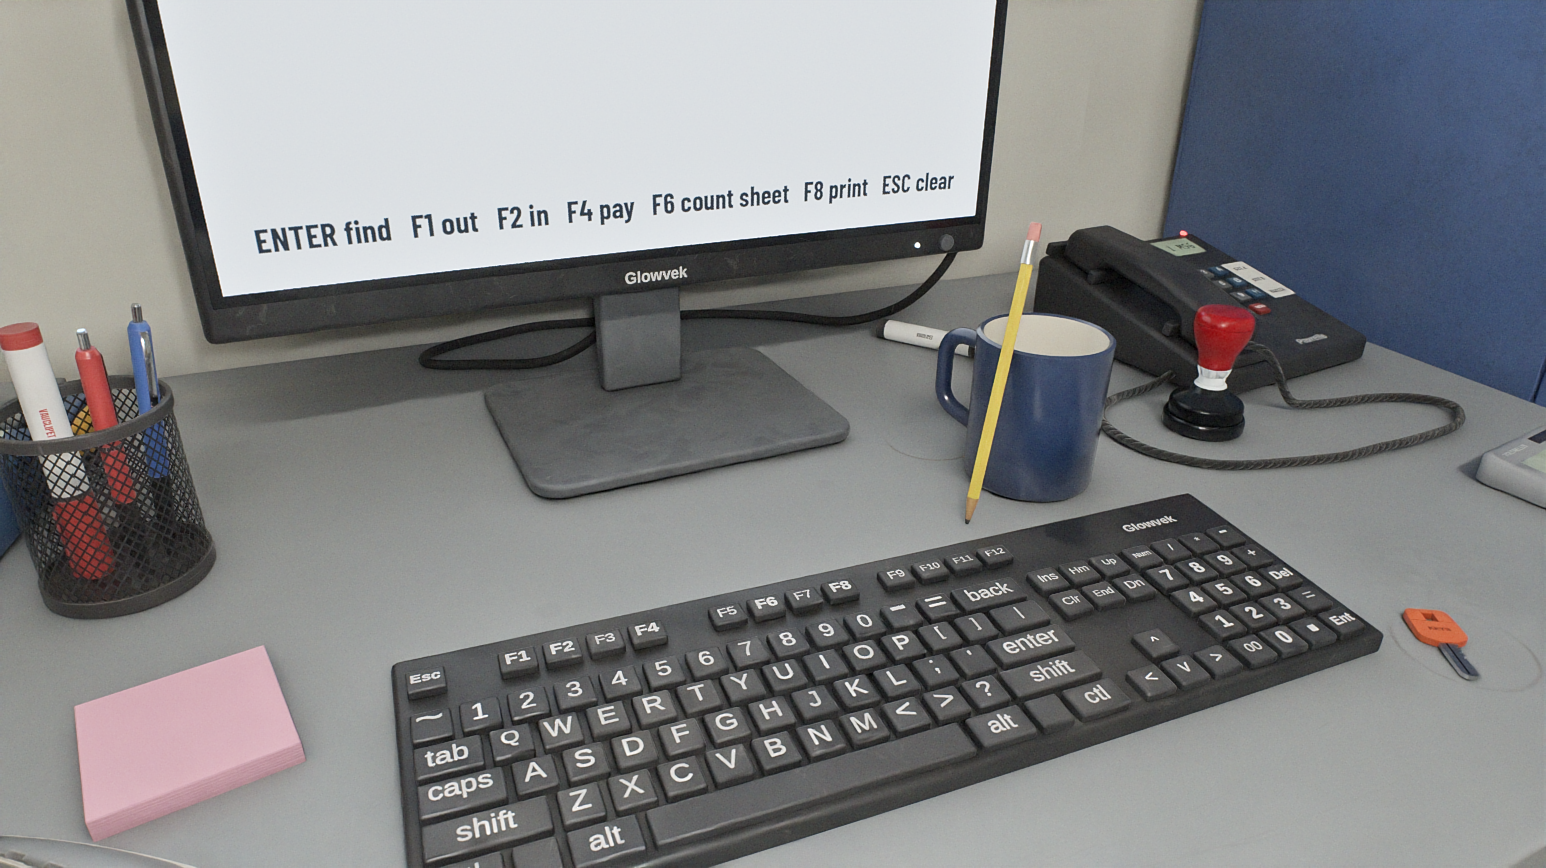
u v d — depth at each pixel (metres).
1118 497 0.595
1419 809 0.370
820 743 0.376
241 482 0.596
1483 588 0.509
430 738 0.371
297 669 0.437
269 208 0.524
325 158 0.526
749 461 0.632
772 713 0.389
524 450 0.615
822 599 0.456
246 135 0.505
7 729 0.397
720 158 0.627
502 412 0.667
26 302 0.701
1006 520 0.568
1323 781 0.384
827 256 0.693
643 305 0.684
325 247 0.545
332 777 0.379
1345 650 0.444
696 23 0.585
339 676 0.434
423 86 0.533
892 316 0.903
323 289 0.554
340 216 0.542
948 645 0.430
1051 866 0.346
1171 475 0.622
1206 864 0.347
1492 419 0.711
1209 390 0.669
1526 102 0.741
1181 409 0.673
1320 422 0.701
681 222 0.633
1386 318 0.881
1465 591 0.506
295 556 0.522
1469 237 0.800
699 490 0.596
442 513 0.566
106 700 0.401
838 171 0.668
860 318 0.864
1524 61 0.737
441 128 0.546
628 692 0.398
